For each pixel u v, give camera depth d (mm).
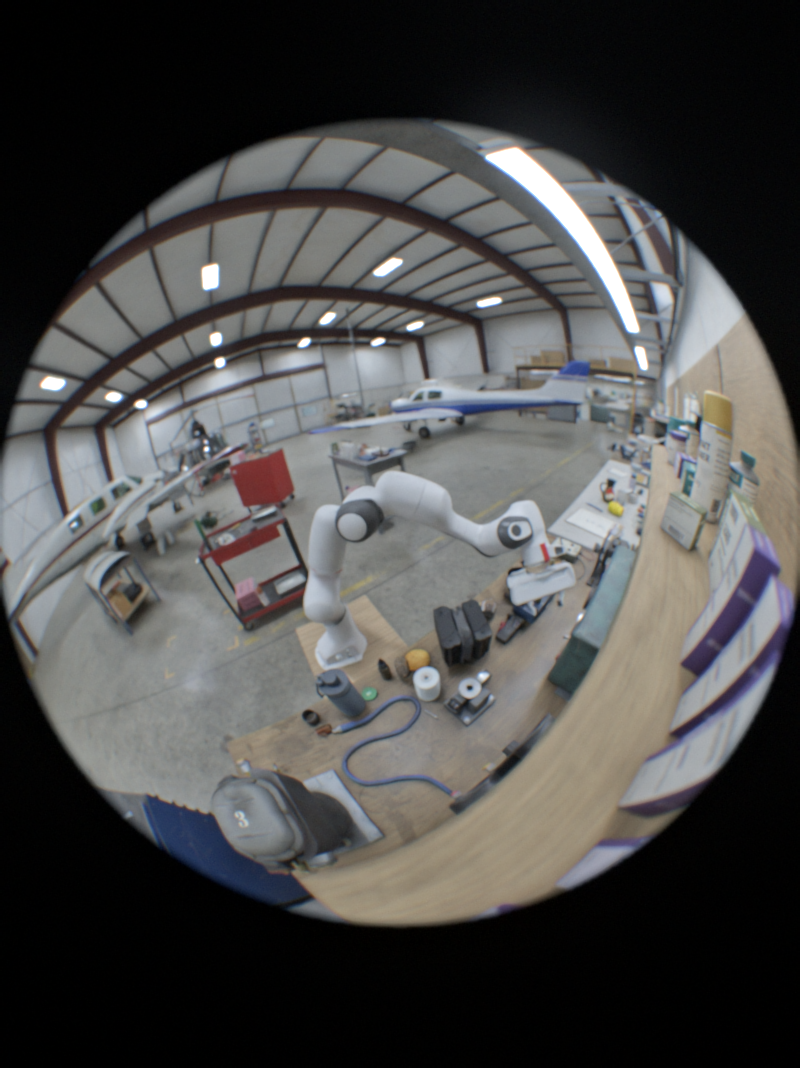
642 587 152
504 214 2561
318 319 11207
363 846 203
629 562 548
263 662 1662
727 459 120
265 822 123
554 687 513
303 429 18120
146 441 10820
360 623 1063
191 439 7181
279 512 2071
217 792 146
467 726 483
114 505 3496
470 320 12228
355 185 1702
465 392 7535
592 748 69
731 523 85
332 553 680
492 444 6458
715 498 156
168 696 1192
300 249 4207
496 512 3232
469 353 15028
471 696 494
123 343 3082
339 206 2155
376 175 1382
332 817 233
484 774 358
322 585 742
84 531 2473
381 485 596
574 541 1047
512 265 5304
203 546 1731
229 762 848
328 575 788
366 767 414
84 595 2459
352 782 375
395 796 338
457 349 15601
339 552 695
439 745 453
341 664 871
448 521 658
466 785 341
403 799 329
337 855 168
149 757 558
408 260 5935
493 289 8064
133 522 2966
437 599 2100
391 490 588
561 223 219
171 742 807
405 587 2293
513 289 7550
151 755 589
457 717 506
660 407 1525
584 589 785
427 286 8141
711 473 154
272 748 444
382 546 2945
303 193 1507
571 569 604
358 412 13124
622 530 1018
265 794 176
